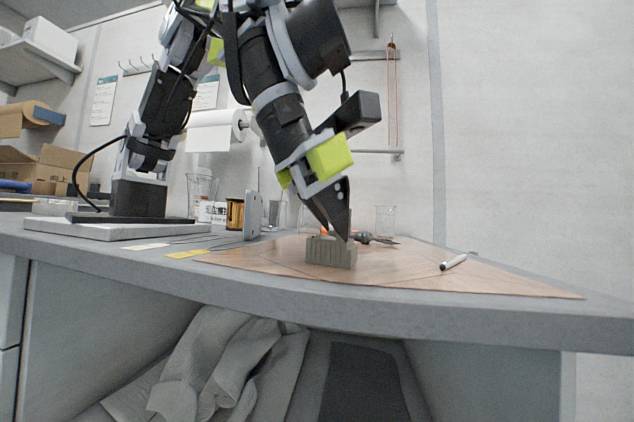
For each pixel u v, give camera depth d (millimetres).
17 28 1988
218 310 542
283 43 142
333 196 172
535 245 608
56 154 772
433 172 690
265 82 163
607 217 573
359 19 794
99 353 348
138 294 429
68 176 821
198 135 703
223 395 339
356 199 731
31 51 935
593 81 614
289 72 157
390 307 125
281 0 155
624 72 597
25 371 255
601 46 618
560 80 635
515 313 111
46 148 739
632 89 588
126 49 1043
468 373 271
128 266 166
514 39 676
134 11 1056
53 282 286
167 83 280
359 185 733
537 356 167
